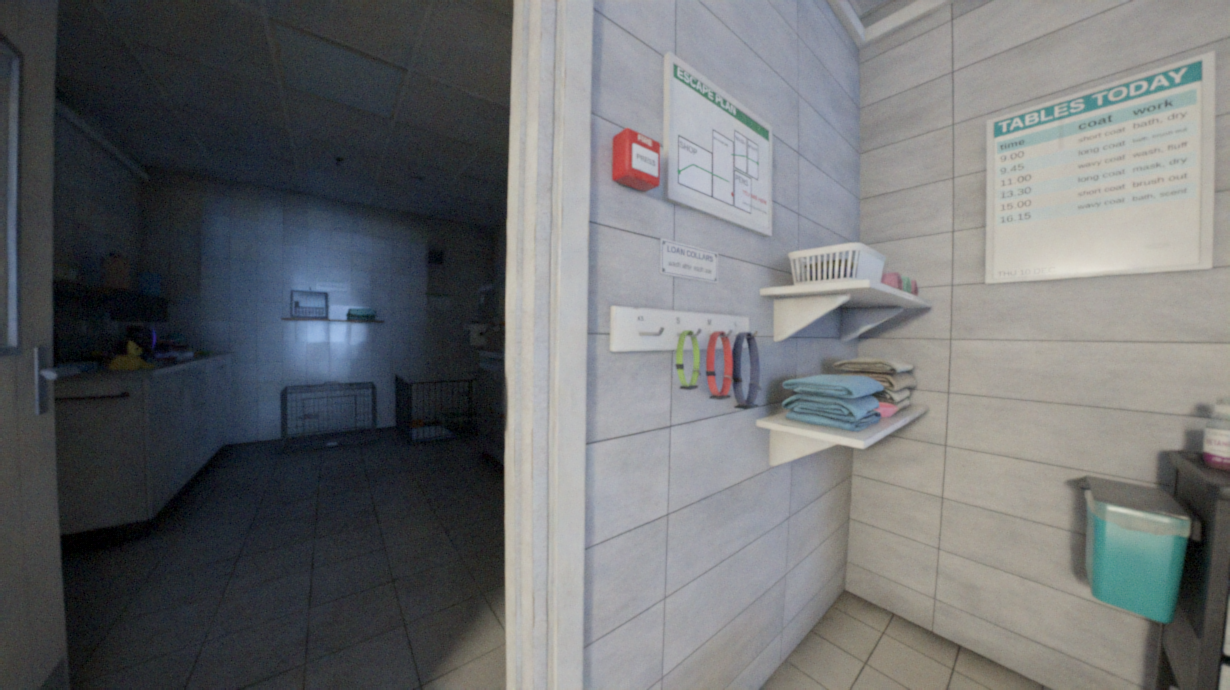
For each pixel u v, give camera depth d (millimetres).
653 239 745
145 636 1201
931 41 1307
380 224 4058
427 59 1805
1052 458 1076
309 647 1203
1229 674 609
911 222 1372
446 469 2921
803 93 1165
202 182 3153
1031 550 1106
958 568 1248
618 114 681
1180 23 884
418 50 1752
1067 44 1043
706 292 857
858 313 1338
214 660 1129
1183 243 884
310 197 3652
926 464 1331
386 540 1881
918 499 1348
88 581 1446
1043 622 1079
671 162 752
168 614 1304
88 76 1863
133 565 1565
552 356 606
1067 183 1044
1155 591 710
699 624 883
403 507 2253
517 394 618
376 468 2882
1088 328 1022
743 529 993
